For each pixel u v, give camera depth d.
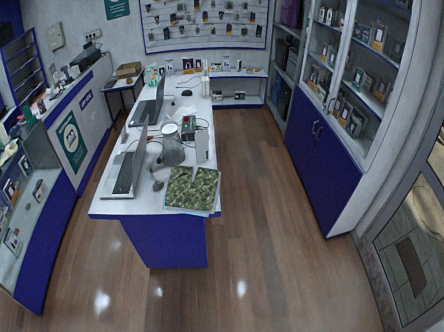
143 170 0.963
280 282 1.308
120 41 2.423
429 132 0.658
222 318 1.155
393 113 0.754
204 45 2.607
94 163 2.143
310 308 1.148
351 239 1.482
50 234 1.245
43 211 1.189
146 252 1.175
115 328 1.042
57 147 1.438
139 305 1.182
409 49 0.549
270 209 1.767
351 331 0.962
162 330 1.082
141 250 1.158
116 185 0.870
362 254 1.330
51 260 1.199
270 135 2.554
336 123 1.318
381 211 1.133
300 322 1.092
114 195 0.830
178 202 0.822
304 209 1.749
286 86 2.444
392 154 0.941
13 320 0.737
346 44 1.079
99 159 2.237
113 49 2.469
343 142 1.234
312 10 1.438
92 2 2.004
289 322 1.104
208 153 0.997
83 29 2.190
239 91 3.000
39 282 0.981
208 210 0.797
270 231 1.612
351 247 1.429
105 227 1.598
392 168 1.021
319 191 1.555
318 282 1.272
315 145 1.606
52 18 1.928
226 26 2.416
